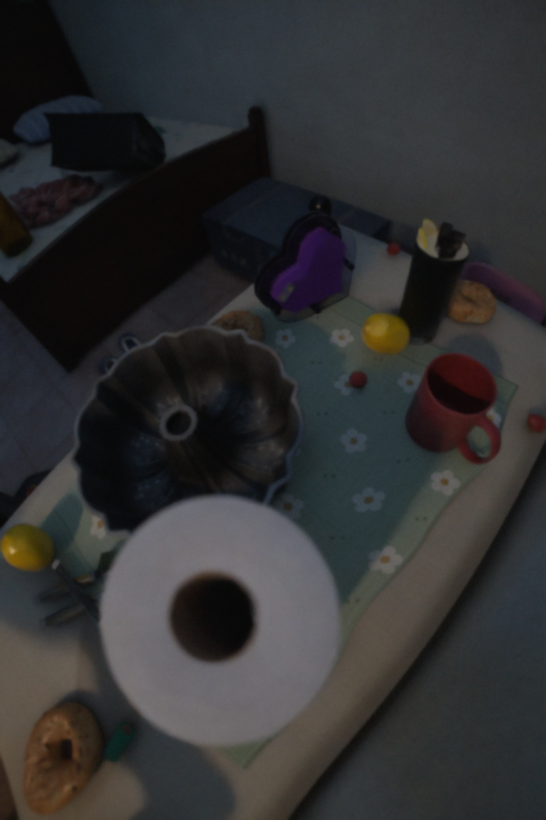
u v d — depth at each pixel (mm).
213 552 178
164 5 1364
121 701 333
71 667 351
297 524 408
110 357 1579
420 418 395
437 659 314
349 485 422
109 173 1492
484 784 149
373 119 1208
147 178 1304
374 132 1253
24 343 1730
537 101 859
